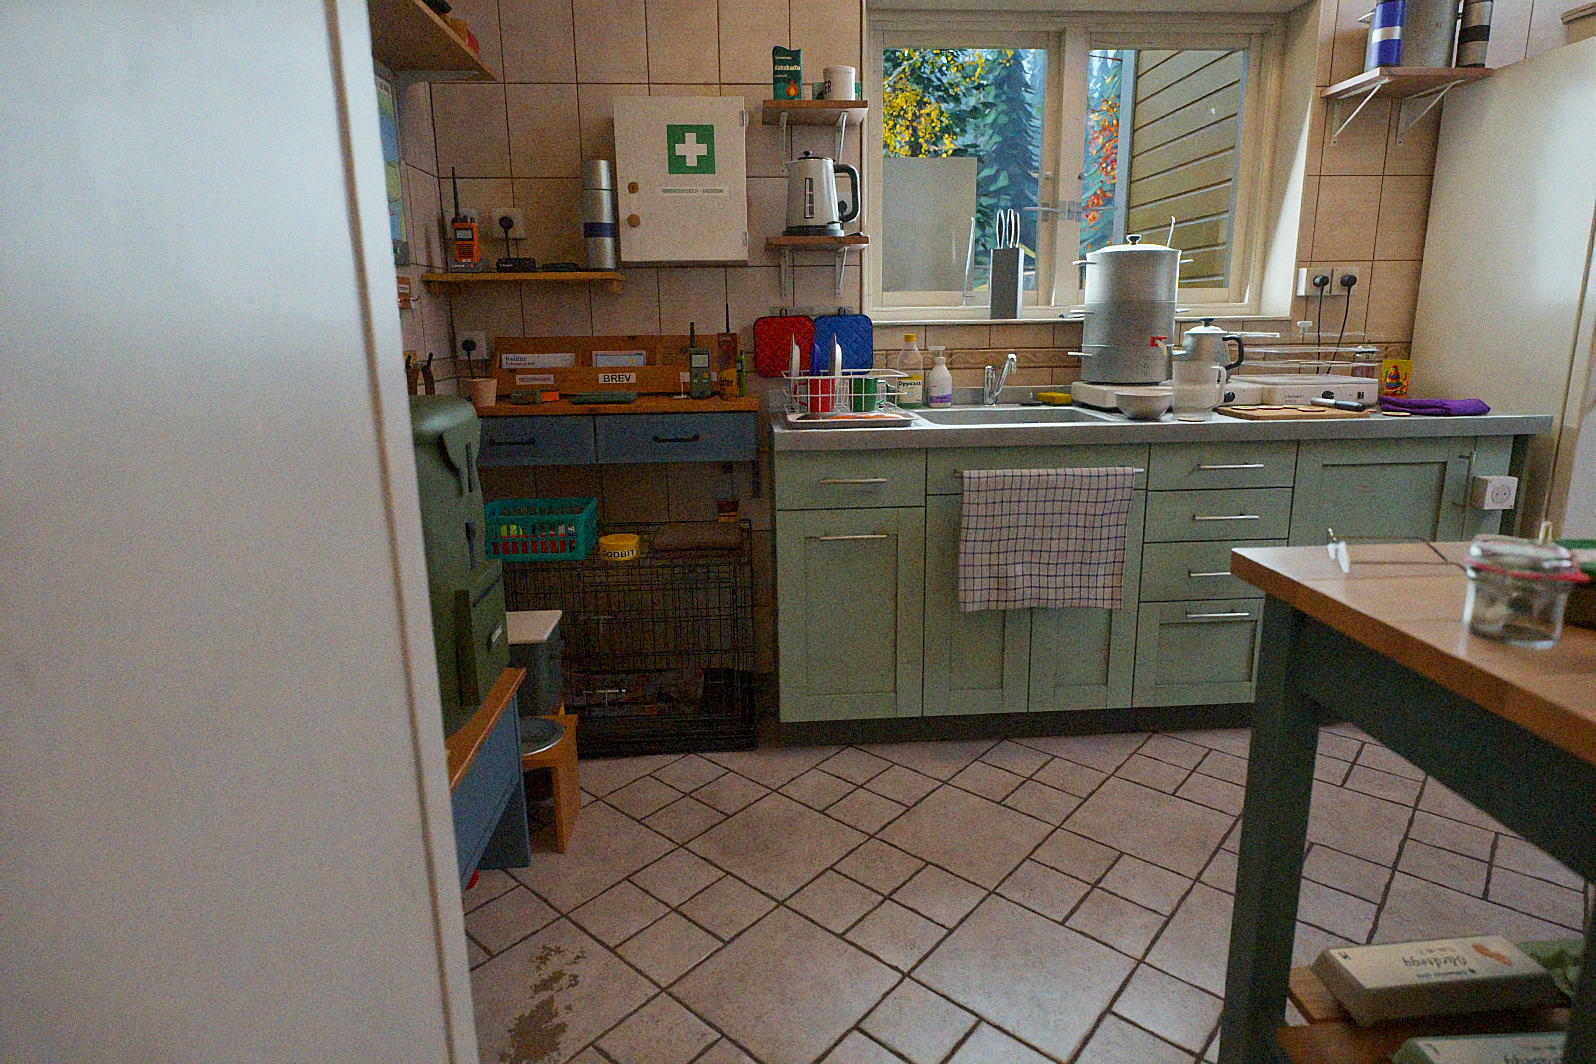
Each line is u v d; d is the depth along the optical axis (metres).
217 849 0.557
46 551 0.428
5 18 0.412
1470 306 2.609
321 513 0.704
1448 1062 1.058
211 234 0.568
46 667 0.426
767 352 2.708
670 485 2.809
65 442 0.442
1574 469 2.304
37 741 0.420
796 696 2.350
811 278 2.704
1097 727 2.510
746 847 1.999
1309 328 2.843
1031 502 2.189
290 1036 0.637
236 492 0.588
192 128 0.551
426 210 2.469
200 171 0.558
